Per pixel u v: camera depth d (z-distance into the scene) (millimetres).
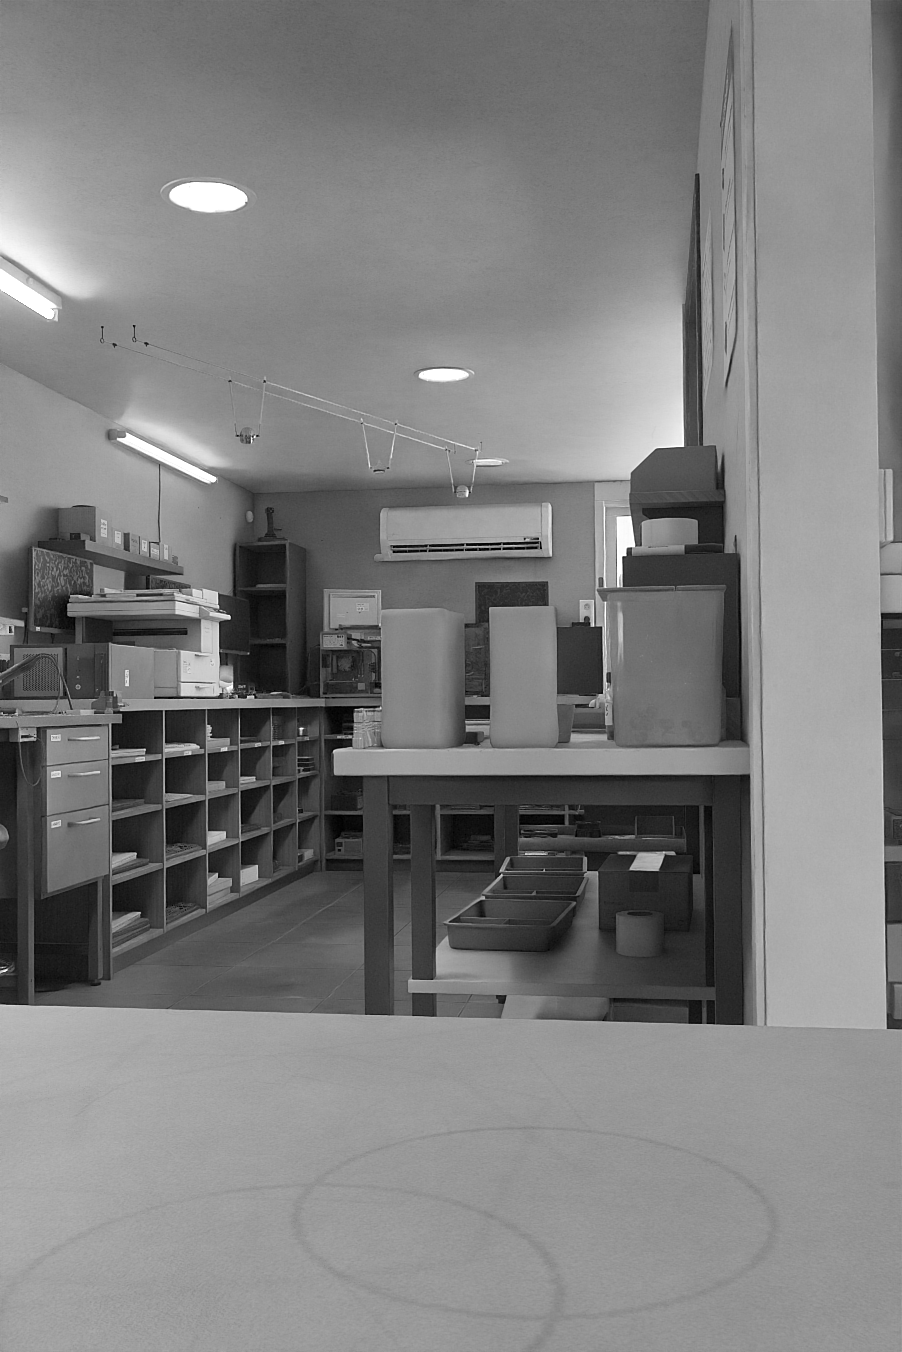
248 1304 162
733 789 1452
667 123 2871
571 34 2483
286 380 5139
